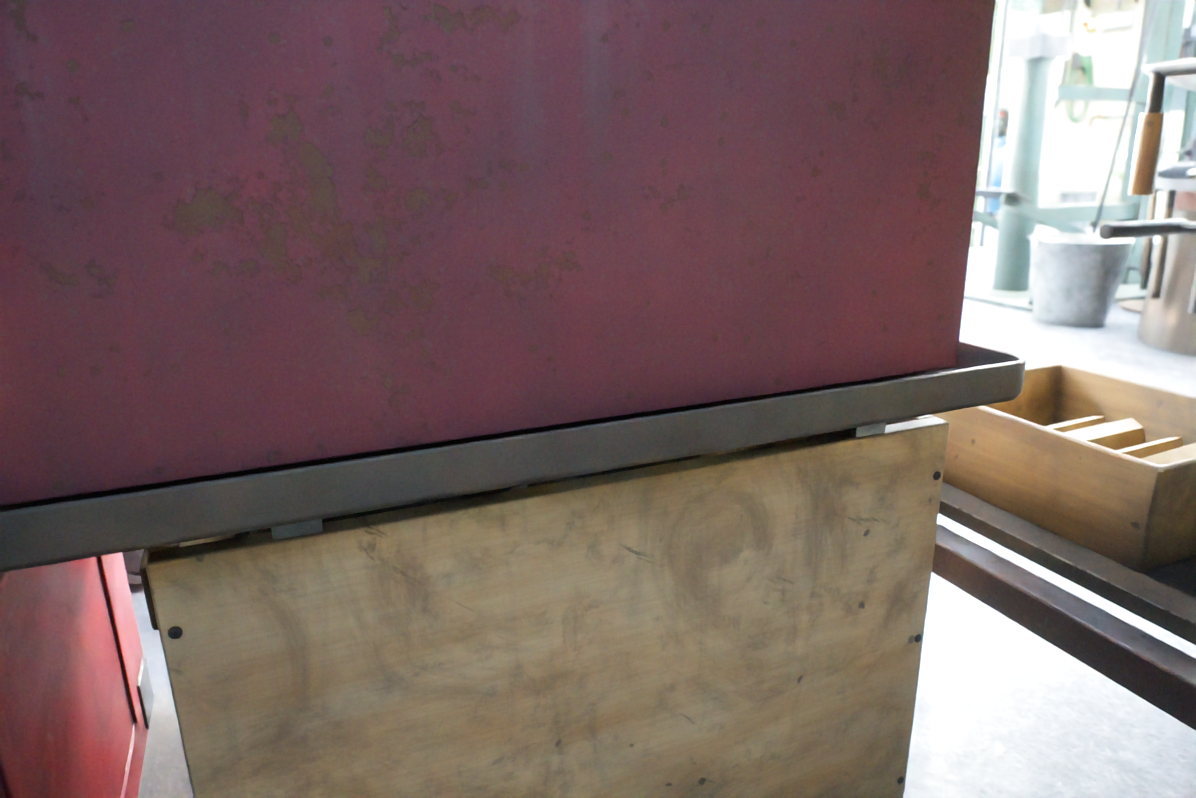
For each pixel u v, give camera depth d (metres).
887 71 0.495
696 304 0.487
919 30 0.496
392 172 0.401
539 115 0.422
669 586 0.522
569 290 0.453
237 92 0.367
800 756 0.613
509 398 0.457
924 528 0.599
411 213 0.410
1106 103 5.474
